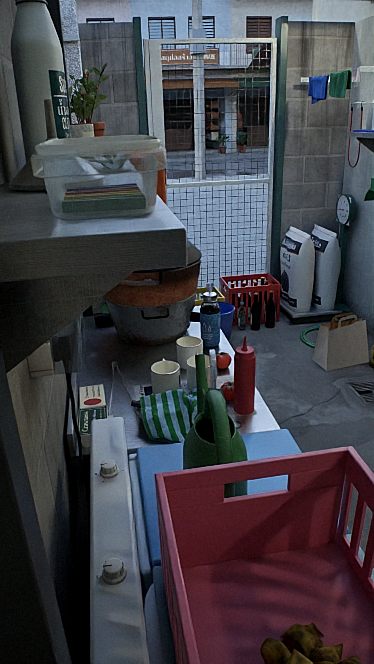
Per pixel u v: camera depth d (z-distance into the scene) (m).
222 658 0.625
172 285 1.493
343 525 0.765
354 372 3.014
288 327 3.683
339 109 3.519
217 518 0.727
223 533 0.742
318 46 3.322
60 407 1.102
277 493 0.729
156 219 0.388
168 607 0.677
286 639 0.645
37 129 0.685
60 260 0.351
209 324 1.543
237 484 0.822
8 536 0.350
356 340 3.074
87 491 0.936
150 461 1.018
